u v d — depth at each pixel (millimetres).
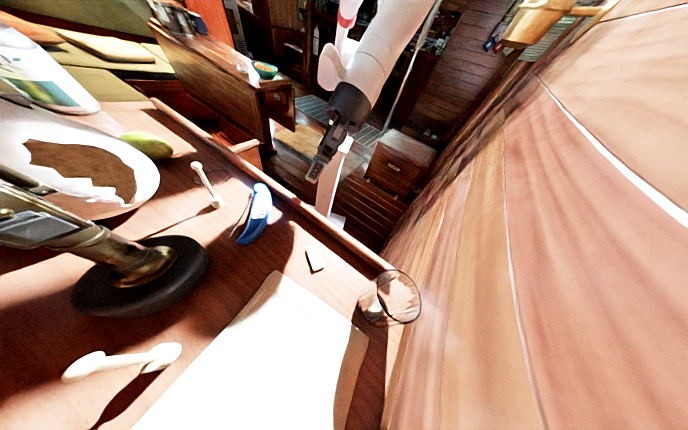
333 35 2835
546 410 121
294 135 2215
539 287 156
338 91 280
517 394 134
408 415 204
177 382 216
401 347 282
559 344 129
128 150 286
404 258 572
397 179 1729
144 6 1744
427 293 303
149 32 1822
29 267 268
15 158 229
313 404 224
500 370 148
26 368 220
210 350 233
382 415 235
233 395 217
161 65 1622
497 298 181
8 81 405
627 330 114
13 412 207
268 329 255
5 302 247
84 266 274
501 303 175
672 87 198
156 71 1554
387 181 1811
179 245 265
